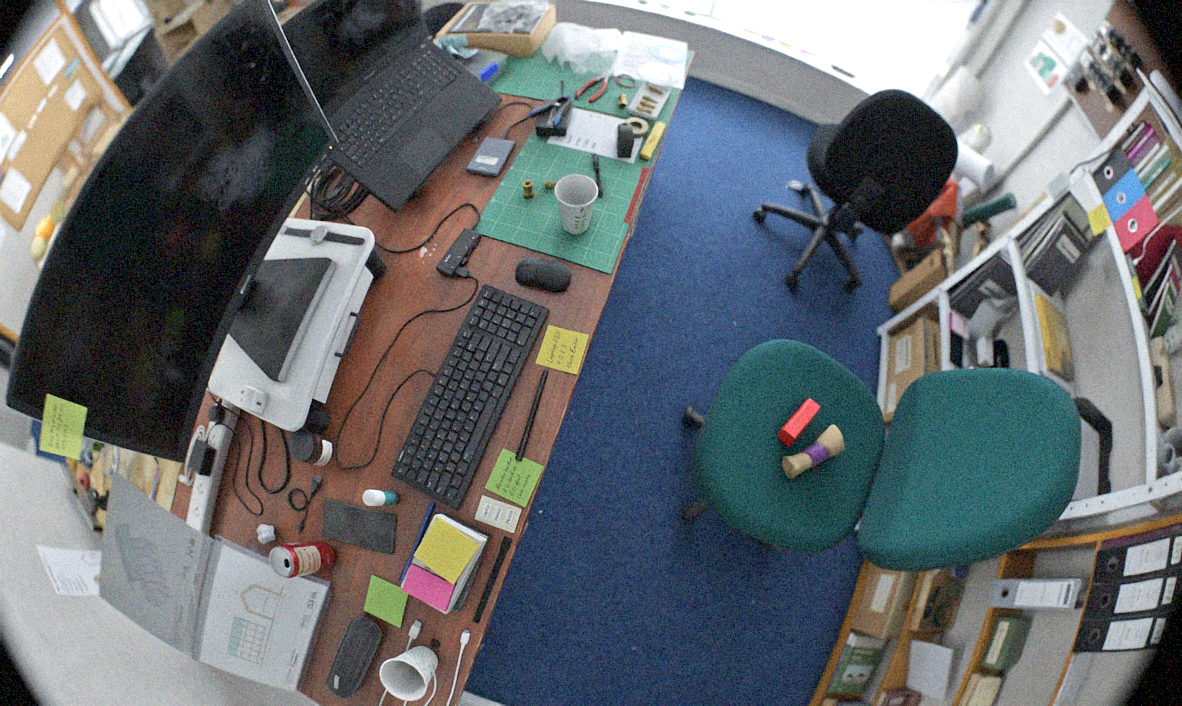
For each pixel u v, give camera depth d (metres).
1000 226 1.138
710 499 0.917
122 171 0.247
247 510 0.638
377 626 0.575
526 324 0.762
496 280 0.814
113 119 1.165
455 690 0.555
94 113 1.053
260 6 0.333
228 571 0.468
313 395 0.634
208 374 0.508
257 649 0.471
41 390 0.170
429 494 0.662
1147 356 0.233
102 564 0.294
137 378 0.353
